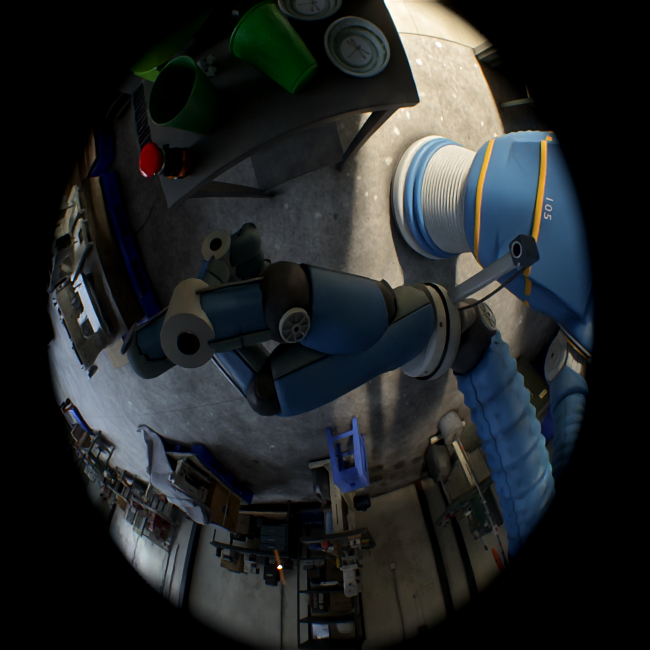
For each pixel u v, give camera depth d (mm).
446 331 154
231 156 222
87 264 626
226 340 85
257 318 91
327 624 1051
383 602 1276
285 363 108
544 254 256
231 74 169
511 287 406
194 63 95
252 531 2304
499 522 894
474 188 461
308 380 107
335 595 1353
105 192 632
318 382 109
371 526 2264
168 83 109
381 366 127
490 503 1123
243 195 548
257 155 680
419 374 170
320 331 102
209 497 1730
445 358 152
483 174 416
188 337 75
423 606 1005
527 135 233
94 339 659
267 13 94
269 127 211
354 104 201
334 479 1319
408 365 184
